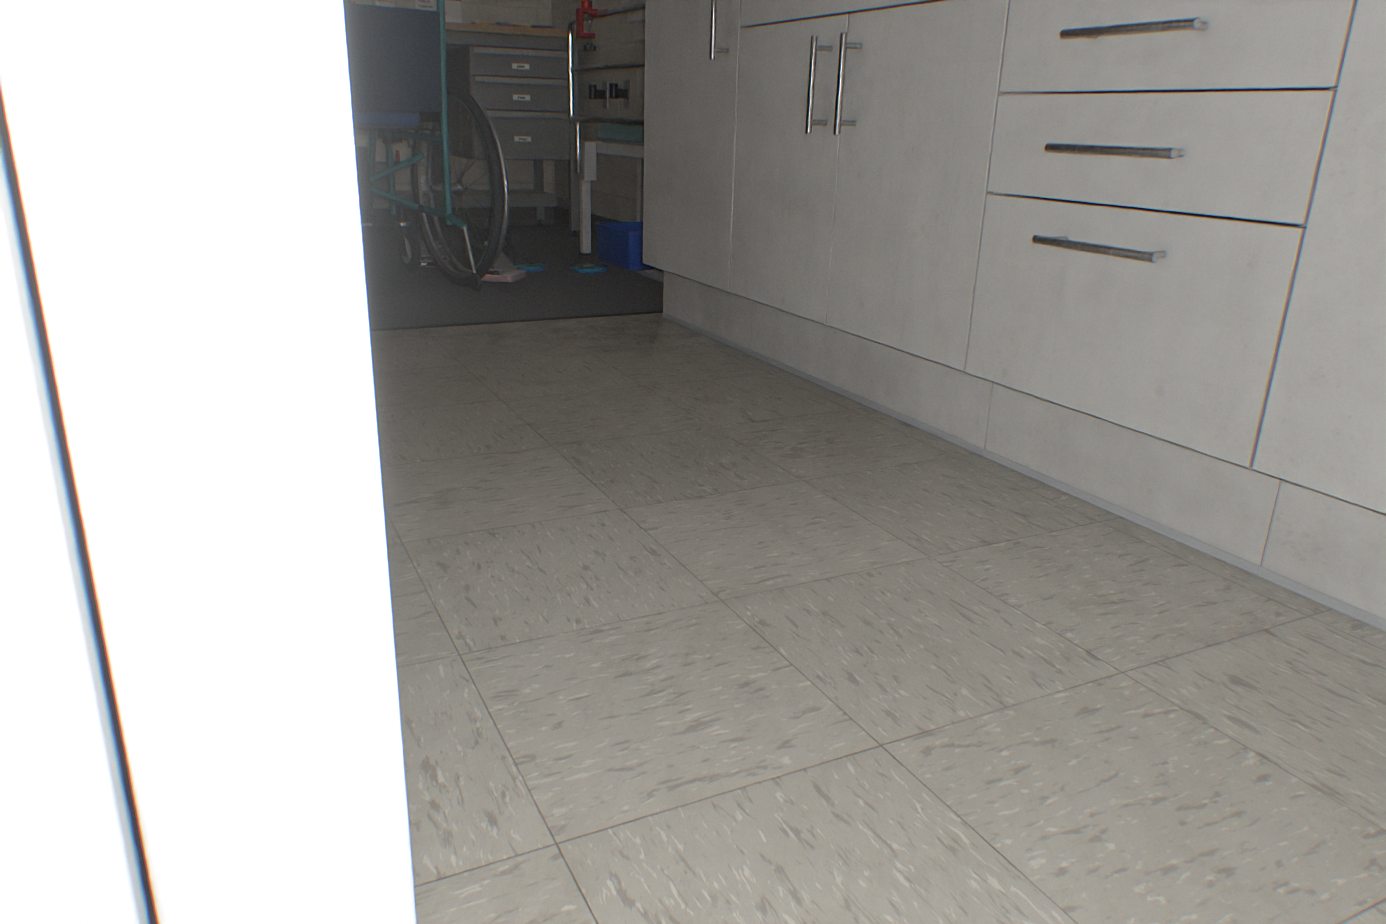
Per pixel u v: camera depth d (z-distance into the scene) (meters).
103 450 0.131
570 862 0.730
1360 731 0.918
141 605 0.139
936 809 0.798
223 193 0.128
